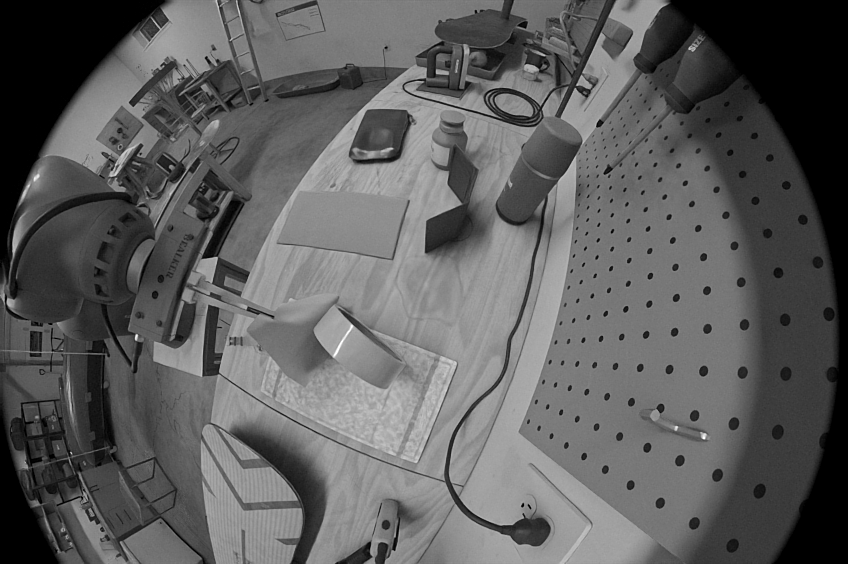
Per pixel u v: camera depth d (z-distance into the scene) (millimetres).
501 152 393
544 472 189
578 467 128
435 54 292
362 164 390
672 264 88
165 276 113
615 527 81
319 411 357
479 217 381
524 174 255
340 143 396
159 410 1234
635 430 93
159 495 1163
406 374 360
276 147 1376
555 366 219
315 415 356
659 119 52
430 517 349
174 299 125
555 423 182
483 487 295
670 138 62
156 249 101
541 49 458
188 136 1476
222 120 1460
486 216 382
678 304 82
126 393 1238
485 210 382
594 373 154
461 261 376
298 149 1368
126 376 1251
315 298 309
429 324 370
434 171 388
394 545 253
